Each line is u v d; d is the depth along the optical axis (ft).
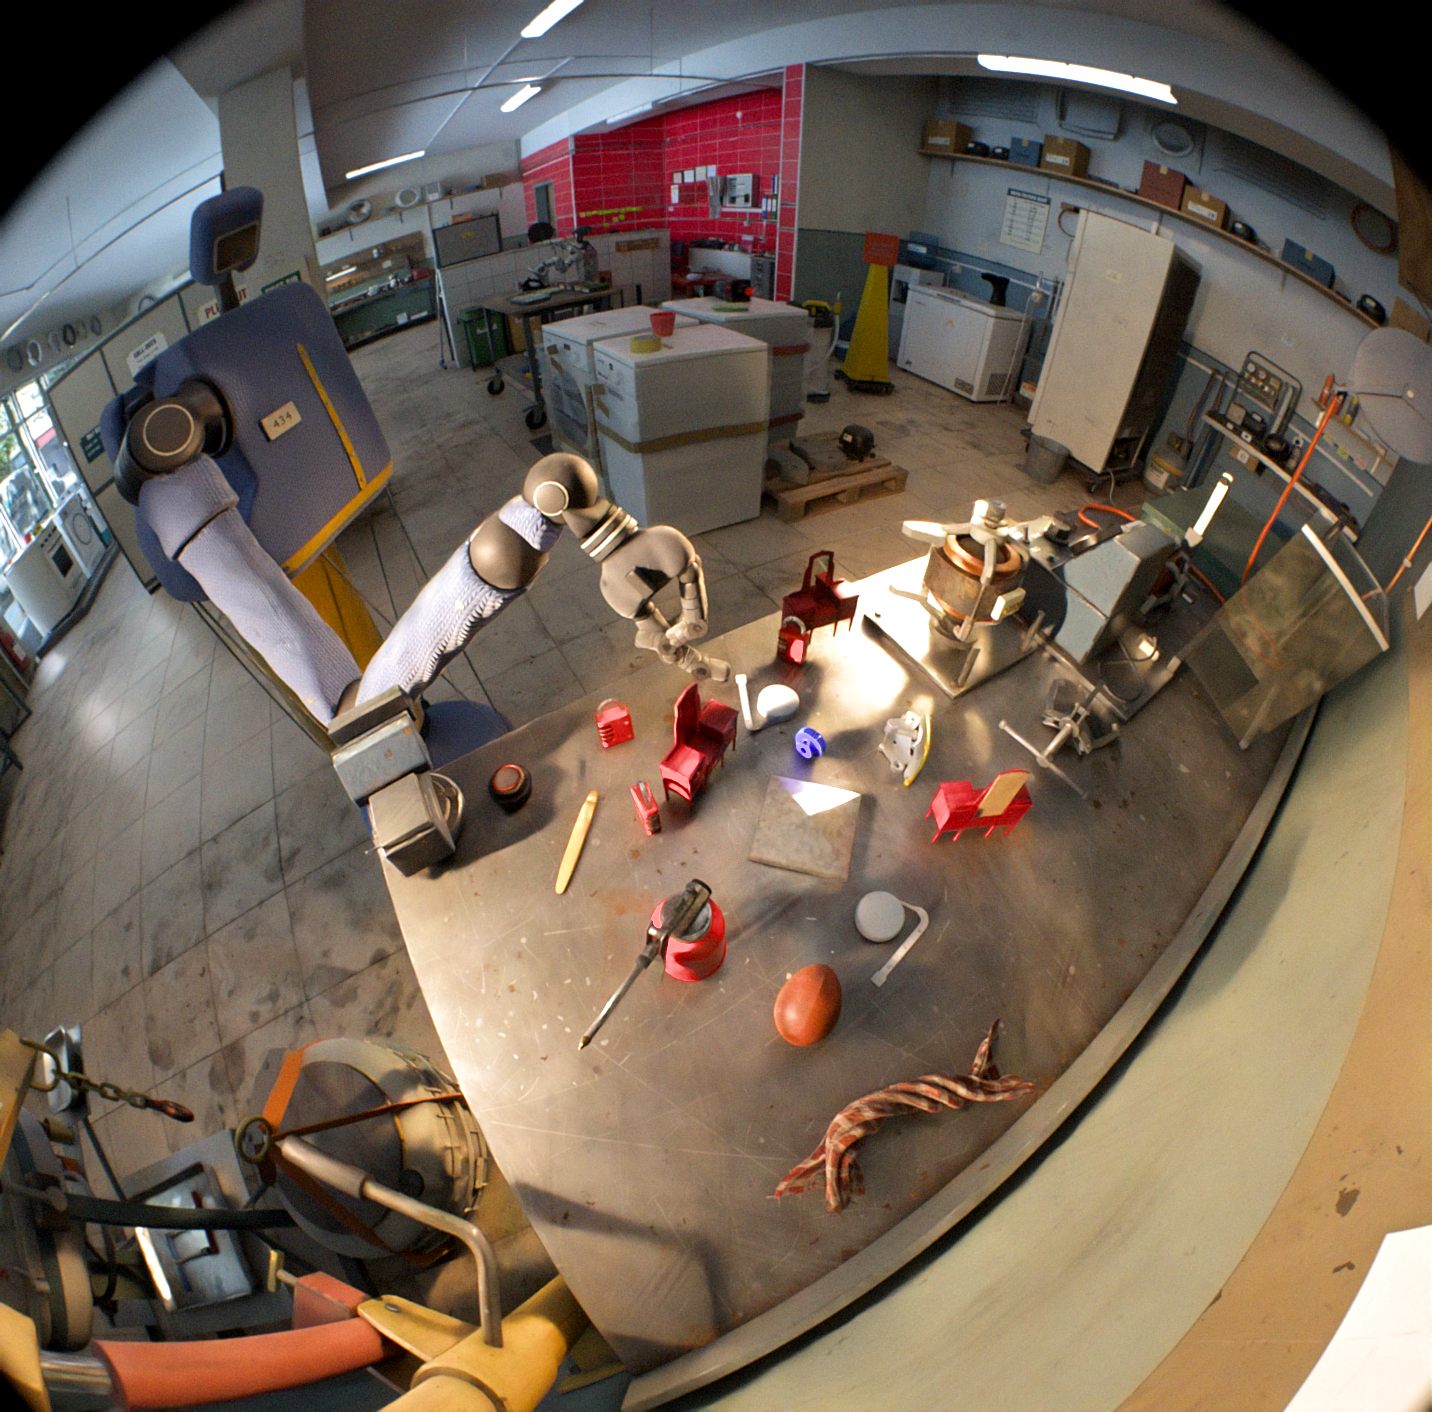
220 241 0.908
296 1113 2.622
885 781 2.153
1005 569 2.088
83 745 5.827
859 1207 1.364
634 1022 1.666
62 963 3.792
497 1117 1.480
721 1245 1.306
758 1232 1.328
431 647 2.032
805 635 2.355
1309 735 2.277
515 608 6.933
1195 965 1.585
